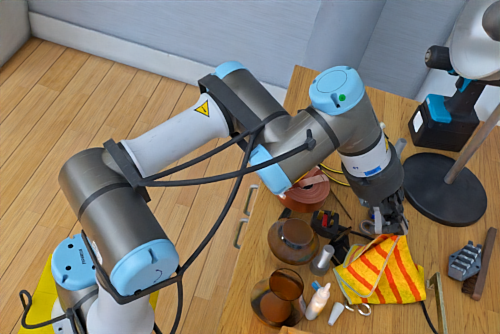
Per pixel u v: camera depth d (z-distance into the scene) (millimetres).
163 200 2016
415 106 1229
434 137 1108
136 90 2411
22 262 1738
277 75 2362
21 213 1862
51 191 1949
